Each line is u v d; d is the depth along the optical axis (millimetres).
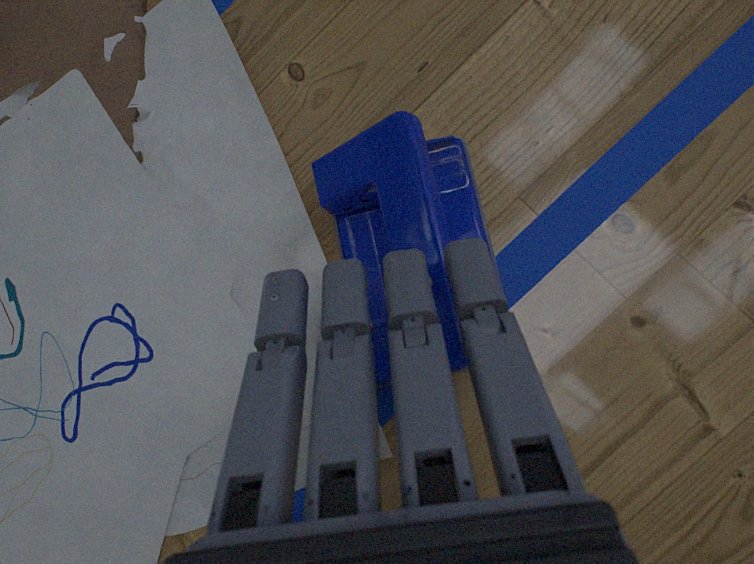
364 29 248
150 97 259
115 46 264
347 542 75
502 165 231
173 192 256
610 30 228
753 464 203
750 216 211
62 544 244
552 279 222
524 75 233
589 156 224
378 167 189
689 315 212
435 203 176
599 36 229
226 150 250
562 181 225
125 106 260
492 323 126
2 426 256
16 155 269
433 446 99
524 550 71
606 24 228
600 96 226
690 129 218
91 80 266
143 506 240
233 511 97
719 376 208
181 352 245
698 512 205
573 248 222
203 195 253
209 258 249
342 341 131
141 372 246
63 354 254
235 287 247
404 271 144
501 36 236
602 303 218
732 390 206
